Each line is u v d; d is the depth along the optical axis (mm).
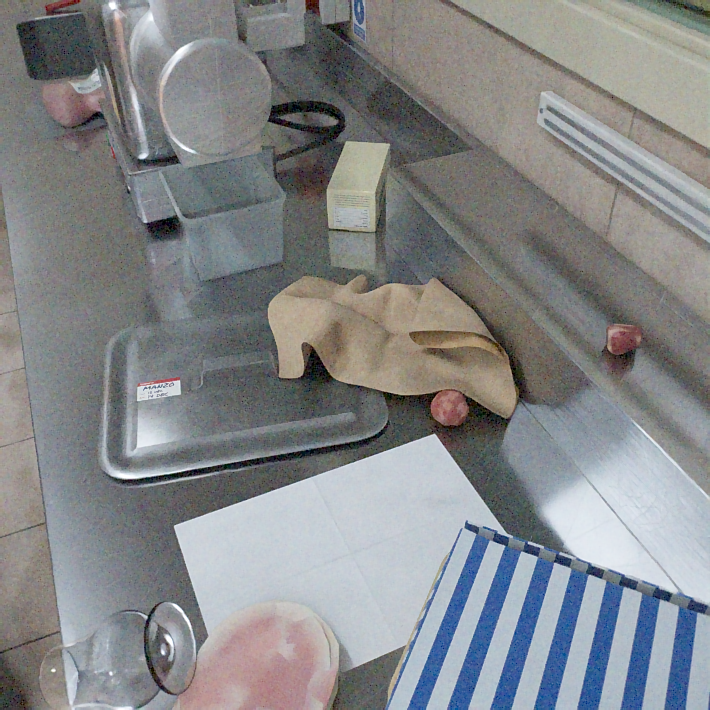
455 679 532
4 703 1394
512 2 952
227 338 969
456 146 1167
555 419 822
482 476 801
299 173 1321
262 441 836
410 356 931
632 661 540
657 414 699
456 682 531
